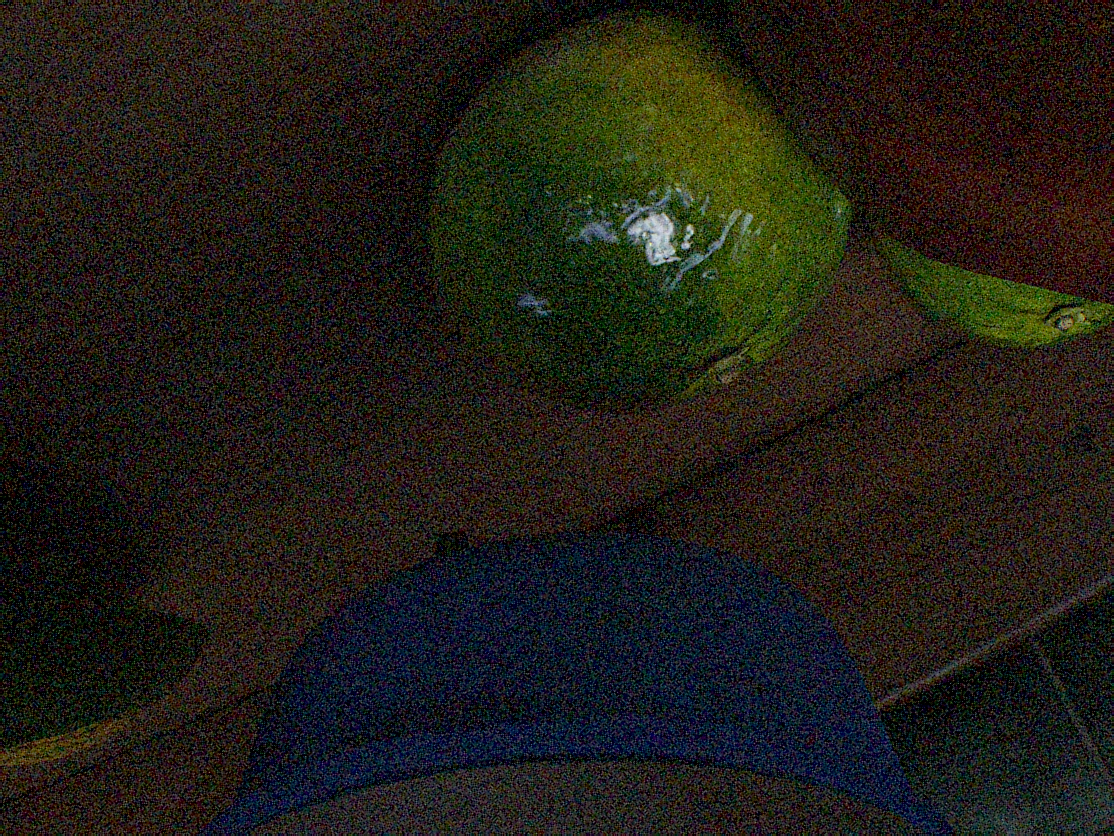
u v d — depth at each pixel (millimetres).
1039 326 174
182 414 192
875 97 70
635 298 121
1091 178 57
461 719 83
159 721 320
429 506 260
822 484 291
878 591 271
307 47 135
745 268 122
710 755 62
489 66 150
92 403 179
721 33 123
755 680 89
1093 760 248
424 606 103
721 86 117
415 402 218
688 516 301
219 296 169
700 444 288
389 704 89
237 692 321
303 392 201
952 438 282
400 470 240
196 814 312
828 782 63
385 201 166
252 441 208
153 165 141
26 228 140
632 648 91
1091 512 259
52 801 333
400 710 87
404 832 56
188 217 152
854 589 274
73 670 174
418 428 227
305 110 144
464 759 61
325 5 130
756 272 123
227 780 313
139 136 136
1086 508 260
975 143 64
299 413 206
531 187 118
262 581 262
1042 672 263
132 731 320
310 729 92
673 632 94
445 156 130
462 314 136
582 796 57
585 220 117
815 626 106
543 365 132
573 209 117
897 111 69
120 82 127
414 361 206
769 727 83
